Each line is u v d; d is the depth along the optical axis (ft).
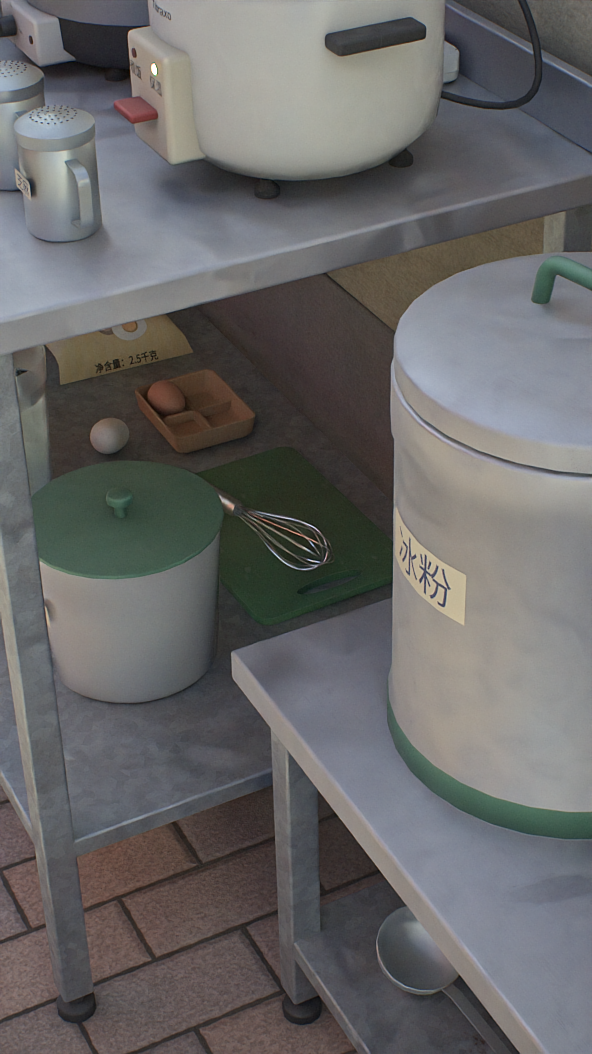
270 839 6.646
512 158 5.187
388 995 5.533
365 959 5.652
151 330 7.940
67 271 4.667
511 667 4.258
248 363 7.951
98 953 6.214
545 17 5.437
